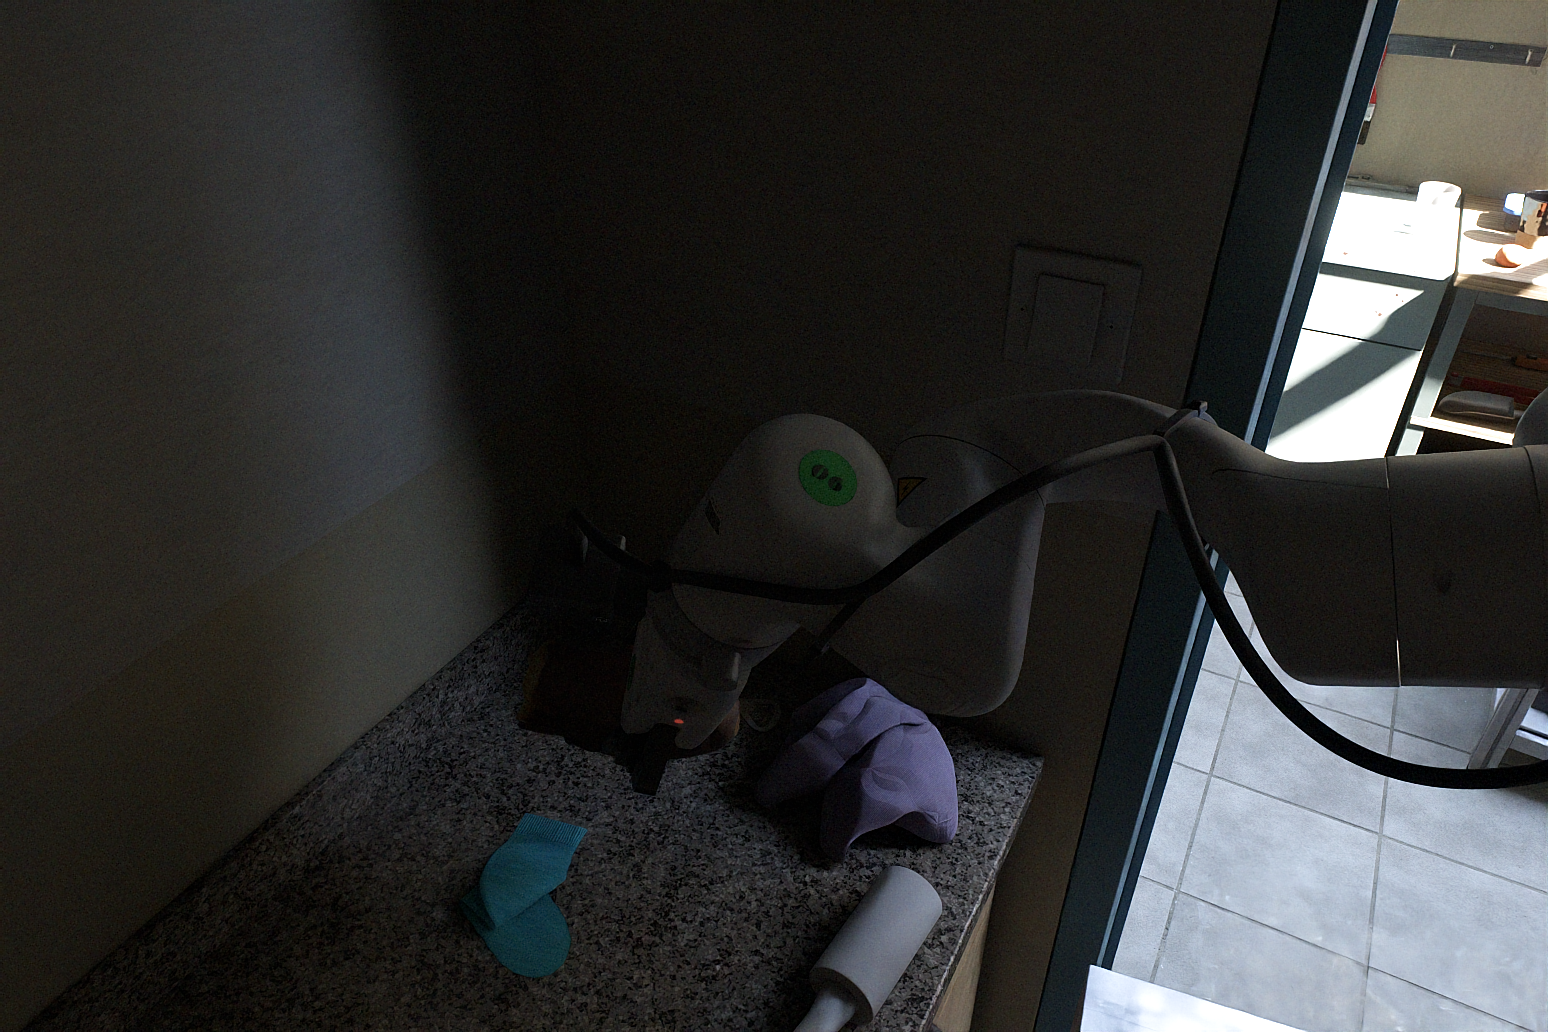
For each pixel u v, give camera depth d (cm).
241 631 75.4
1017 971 115.0
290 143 68.4
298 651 80.6
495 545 98.0
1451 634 35.6
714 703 55.1
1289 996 171.6
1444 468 37.0
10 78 53.6
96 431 62.4
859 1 70.6
